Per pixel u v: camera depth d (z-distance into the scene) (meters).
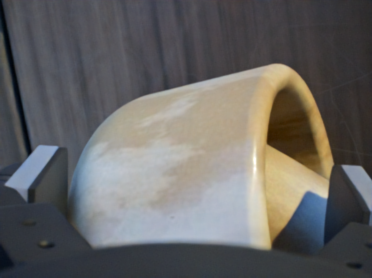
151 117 0.180
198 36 0.227
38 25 0.243
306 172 0.189
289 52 0.220
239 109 0.166
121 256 0.051
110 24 0.235
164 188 0.165
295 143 0.217
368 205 0.147
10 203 0.133
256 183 0.155
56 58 0.244
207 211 0.158
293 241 0.183
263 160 0.159
